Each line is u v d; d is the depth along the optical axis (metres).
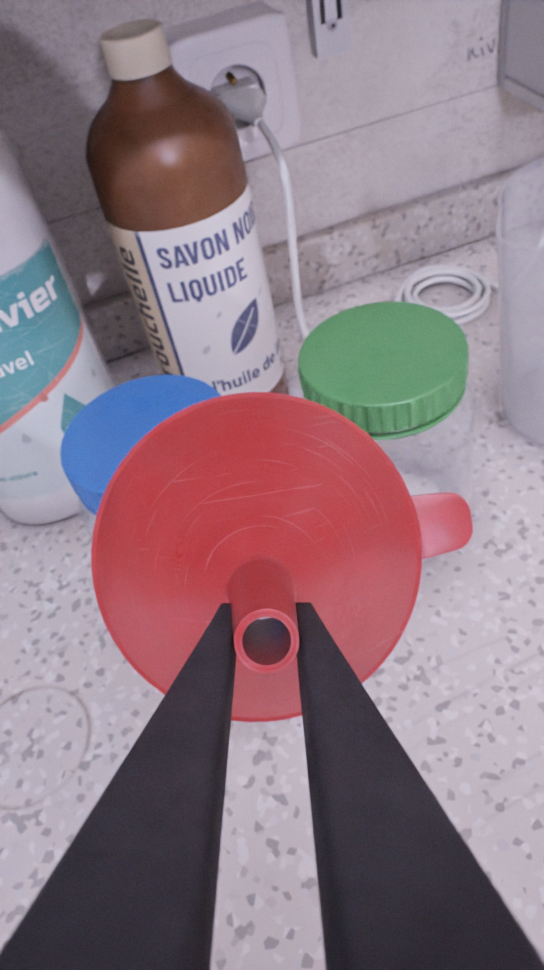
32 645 0.434
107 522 0.244
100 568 0.246
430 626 0.399
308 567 0.194
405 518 0.247
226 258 0.426
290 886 0.323
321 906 0.085
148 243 0.412
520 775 0.339
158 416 0.359
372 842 0.079
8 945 0.065
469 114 0.586
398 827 0.081
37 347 0.407
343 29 0.502
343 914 0.069
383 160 0.590
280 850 0.334
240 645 0.134
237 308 0.451
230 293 0.442
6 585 0.469
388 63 0.540
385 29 0.523
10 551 0.489
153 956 0.063
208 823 0.084
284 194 0.438
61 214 0.542
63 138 0.507
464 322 0.571
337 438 0.241
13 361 0.405
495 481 0.460
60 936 0.066
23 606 0.455
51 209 0.537
